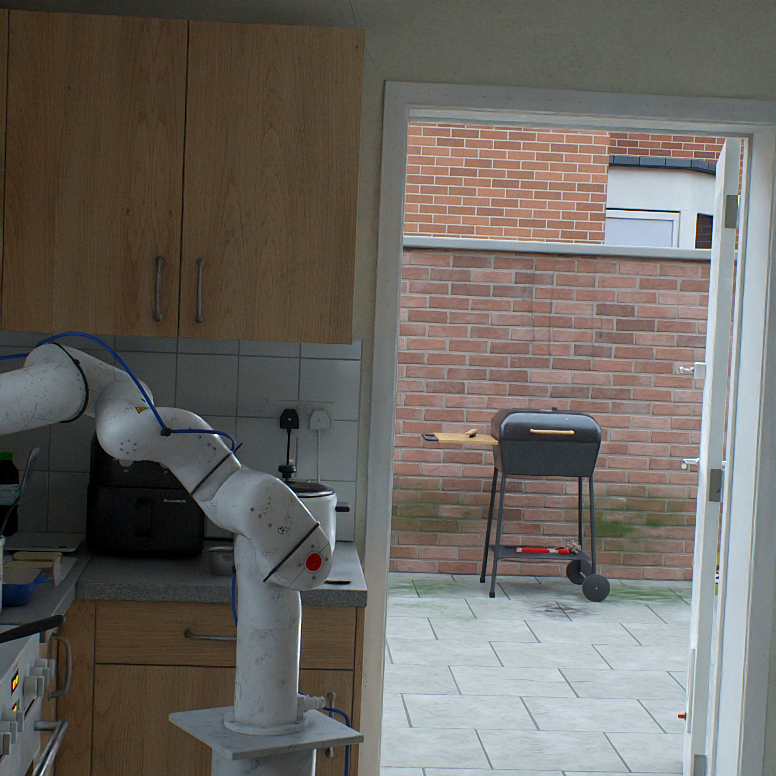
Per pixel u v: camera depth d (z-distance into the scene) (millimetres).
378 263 3933
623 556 8604
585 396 8522
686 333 8537
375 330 3944
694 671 4464
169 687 3404
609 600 8014
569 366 8504
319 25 3896
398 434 8471
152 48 3557
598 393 8525
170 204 3585
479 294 8444
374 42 3908
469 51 3925
